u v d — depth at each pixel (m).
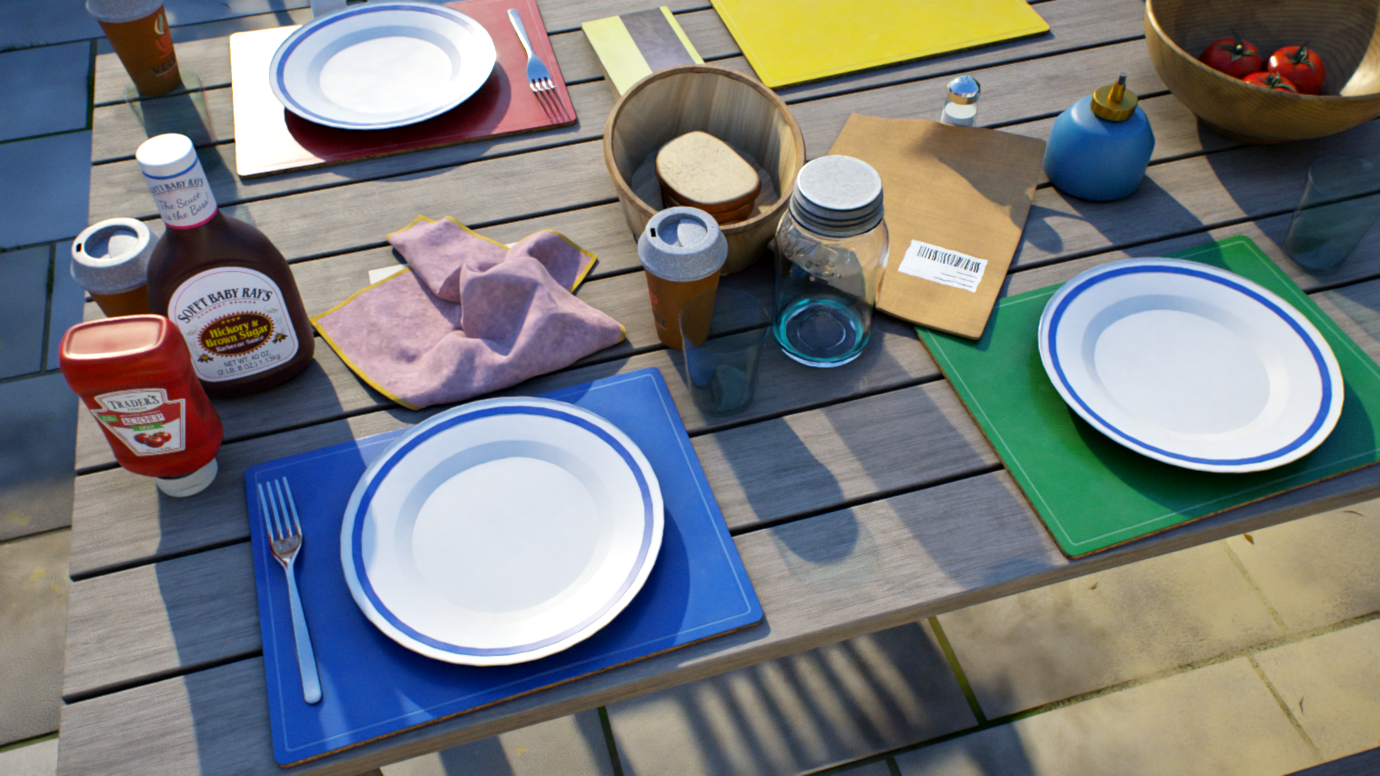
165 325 0.868
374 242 1.171
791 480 0.977
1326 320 1.086
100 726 0.840
